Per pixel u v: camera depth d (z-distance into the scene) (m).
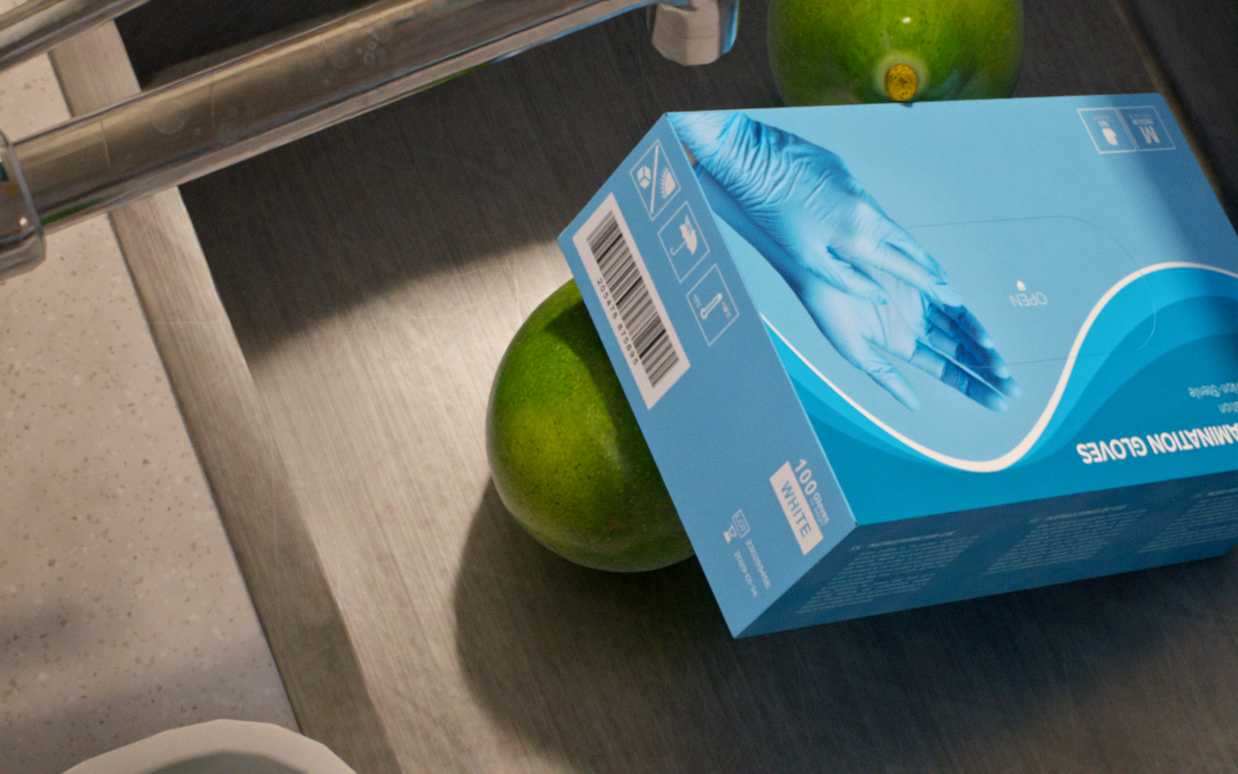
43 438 0.678
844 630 0.897
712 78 0.965
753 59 0.968
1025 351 0.822
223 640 0.661
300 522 0.669
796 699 0.889
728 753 0.882
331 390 0.923
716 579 0.801
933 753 0.883
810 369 0.779
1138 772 0.882
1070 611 0.900
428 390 0.923
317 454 0.915
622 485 0.833
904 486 0.774
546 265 0.940
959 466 0.787
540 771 0.879
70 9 0.590
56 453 0.676
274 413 0.920
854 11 0.860
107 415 0.680
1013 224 0.847
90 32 0.714
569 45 0.969
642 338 0.816
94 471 0.675
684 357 0.803
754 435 0.785
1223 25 0.914
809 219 0.807
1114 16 0.975
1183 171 0.896
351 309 0.933
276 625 0.660
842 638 0.896
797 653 0.894
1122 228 0.869
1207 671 0.894
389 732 0.883
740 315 0.785
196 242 0.694
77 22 0.592
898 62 0.850
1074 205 0.864
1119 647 0.896
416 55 0.586
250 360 0.926
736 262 0.786
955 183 0.844
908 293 0.811
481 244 0.942
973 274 0.828
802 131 0.824
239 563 0.666
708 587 0.901
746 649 0.894
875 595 0.812
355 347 0.928
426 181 0.950
